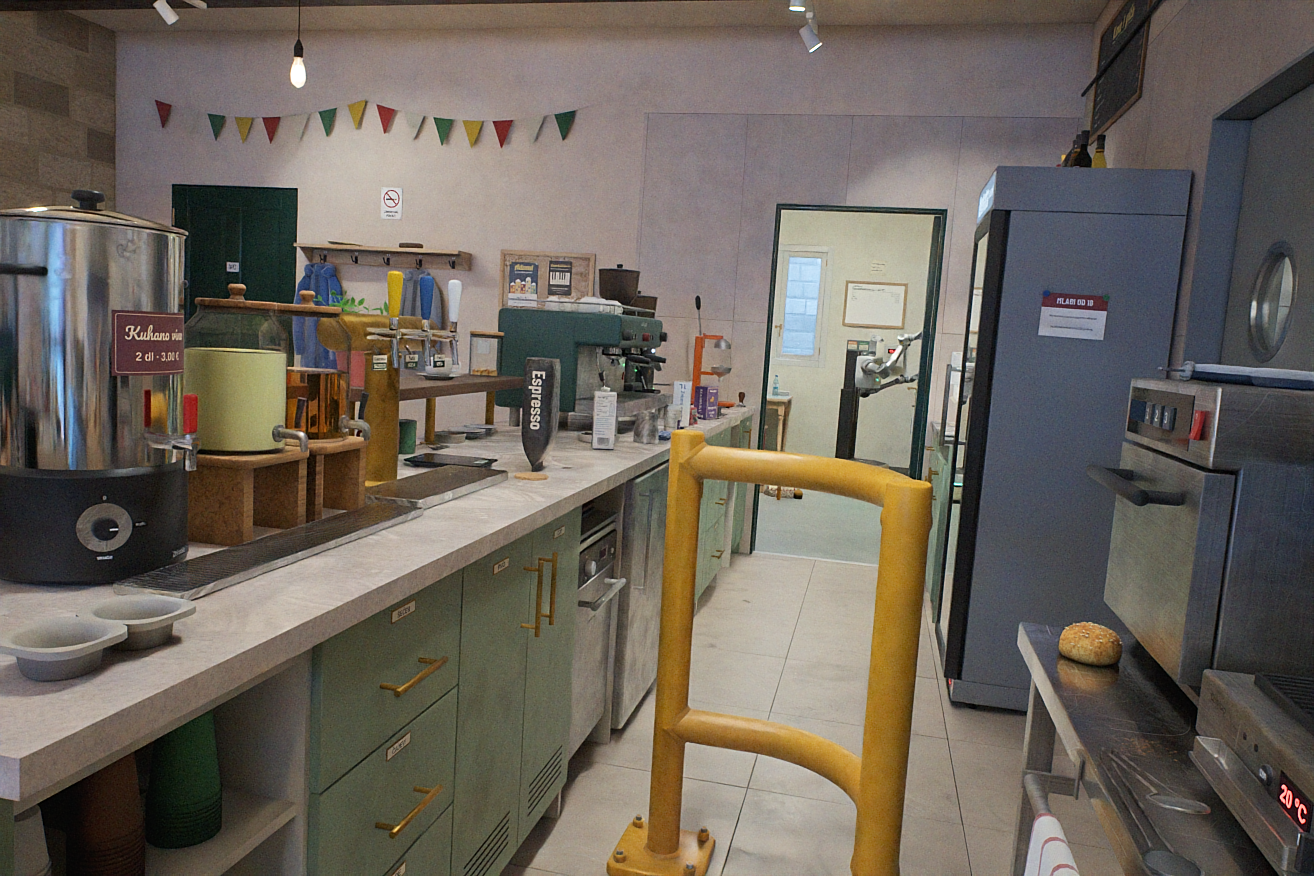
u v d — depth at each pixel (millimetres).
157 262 1352
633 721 3229
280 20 6042
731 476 2203
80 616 1086
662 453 3303
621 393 4180
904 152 5434
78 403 1299
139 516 1360
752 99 5600
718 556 4652
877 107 5444
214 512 1609
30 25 5896
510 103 5939
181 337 1427
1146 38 3964
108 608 1142
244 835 1245
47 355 1281
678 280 5803
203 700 1062
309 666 1320
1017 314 3345
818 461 2133
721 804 2696
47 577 1308
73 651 983
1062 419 3344
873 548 6247
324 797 1354
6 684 986
